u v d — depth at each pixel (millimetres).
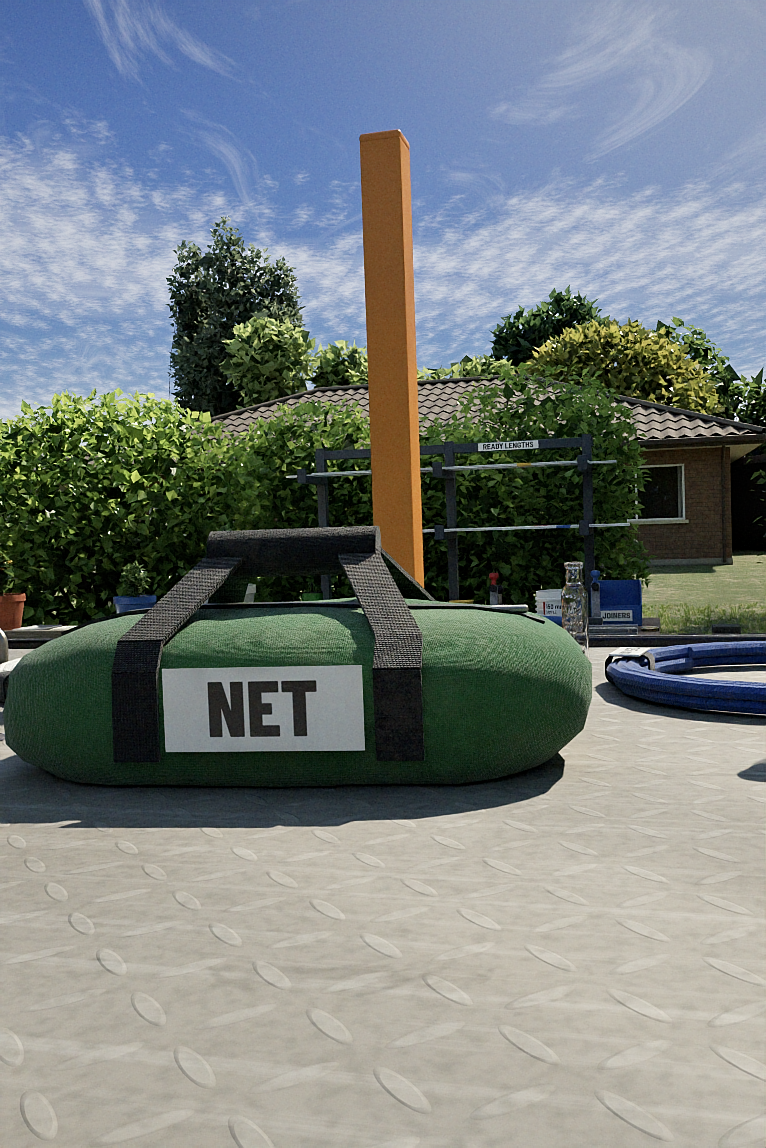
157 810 599
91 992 365
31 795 643
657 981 358
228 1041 327
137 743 628
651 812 560
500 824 548
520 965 375
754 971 363
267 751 622
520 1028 329
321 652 626
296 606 713
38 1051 325
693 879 456
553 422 7909
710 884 449
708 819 544
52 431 6428
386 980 367
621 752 702
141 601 4117
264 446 7574
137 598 4110
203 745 619
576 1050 314
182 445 7182
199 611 709
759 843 502
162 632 644
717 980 358
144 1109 291
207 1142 274
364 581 669
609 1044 317
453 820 558
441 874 474
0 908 451
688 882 453
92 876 488
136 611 727
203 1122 283
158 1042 328
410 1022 335
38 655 683
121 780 647
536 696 613
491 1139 271
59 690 654
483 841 520
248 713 614
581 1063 307
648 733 759
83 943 409
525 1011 340
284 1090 298
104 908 446
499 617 660
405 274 1239
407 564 1255
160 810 598
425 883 463
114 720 629
